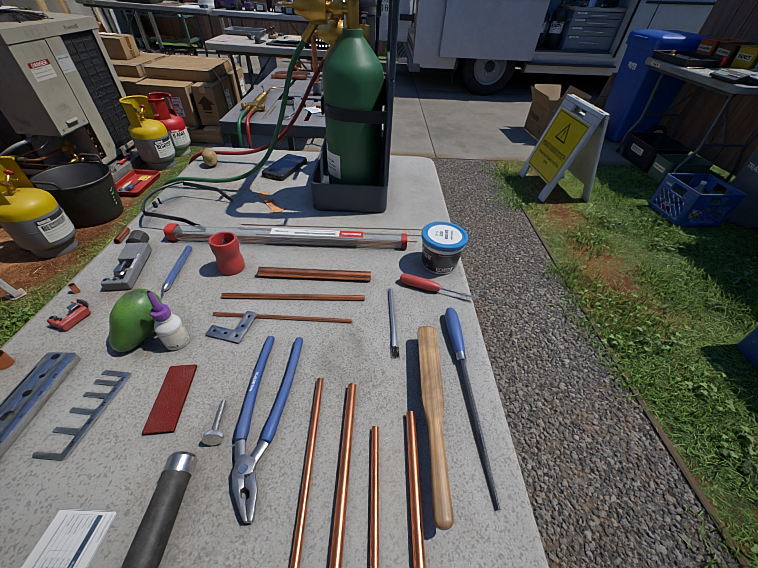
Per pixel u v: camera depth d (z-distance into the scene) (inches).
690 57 110.50
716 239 87.30
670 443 47.58
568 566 37.42
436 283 25.52
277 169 38.77
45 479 15.65
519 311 65.19
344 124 29.10
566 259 78.01
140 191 90.09
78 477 15.75
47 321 21.49
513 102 175.92
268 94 54.85
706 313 67.27
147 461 16.32
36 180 75.04
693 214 88.51
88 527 14.41
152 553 13.06
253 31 109.26
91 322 22.27
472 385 20.09
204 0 169.00
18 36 71.44
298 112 37.06
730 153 114.65
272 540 14.30
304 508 14.88
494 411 18.95
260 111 48.38
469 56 166.82
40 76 76.03
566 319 64.46
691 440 48.30
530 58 167.61
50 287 64.27
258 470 16.21
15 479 15.62
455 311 23.31
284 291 25.17
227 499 15.30
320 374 20.15
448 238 26.01
